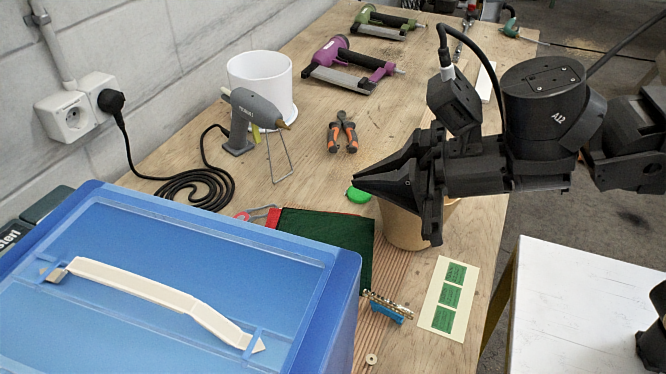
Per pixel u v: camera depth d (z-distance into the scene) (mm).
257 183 895
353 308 448
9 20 642
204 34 1056
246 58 1049
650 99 356
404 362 613
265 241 436
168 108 1011
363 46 1401
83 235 451
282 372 341
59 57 709
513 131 363
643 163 345
